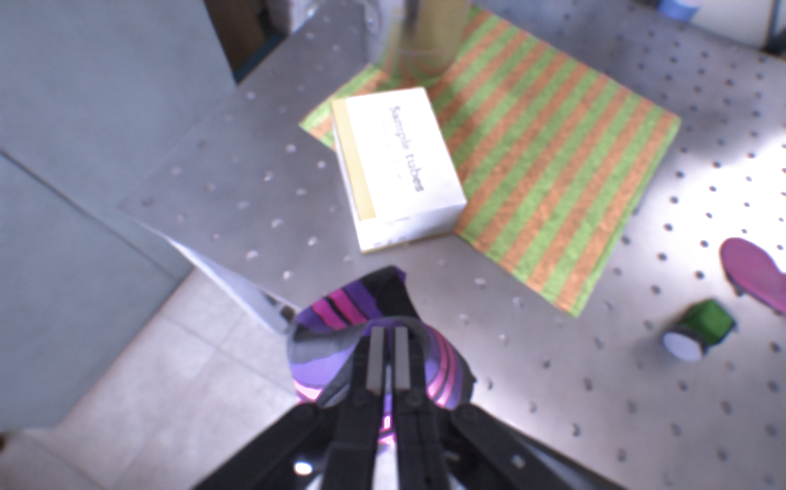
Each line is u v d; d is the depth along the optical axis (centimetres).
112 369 105.1
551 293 45.1
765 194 55.4
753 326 46.3
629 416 40.4
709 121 60.8
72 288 79.8
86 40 60.3
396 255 45.6
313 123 52.3
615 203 51.6
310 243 46.5
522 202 50.2
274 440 11.3
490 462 11.1
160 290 106.0
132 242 88.6
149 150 80.8
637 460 38.7
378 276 42.5
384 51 53.9
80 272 79.7
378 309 41.3
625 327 44.6
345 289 41.9
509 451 11.3
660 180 54.6
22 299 71.1
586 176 53.1
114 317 94.9
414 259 45.6
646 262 48.6
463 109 56.1
